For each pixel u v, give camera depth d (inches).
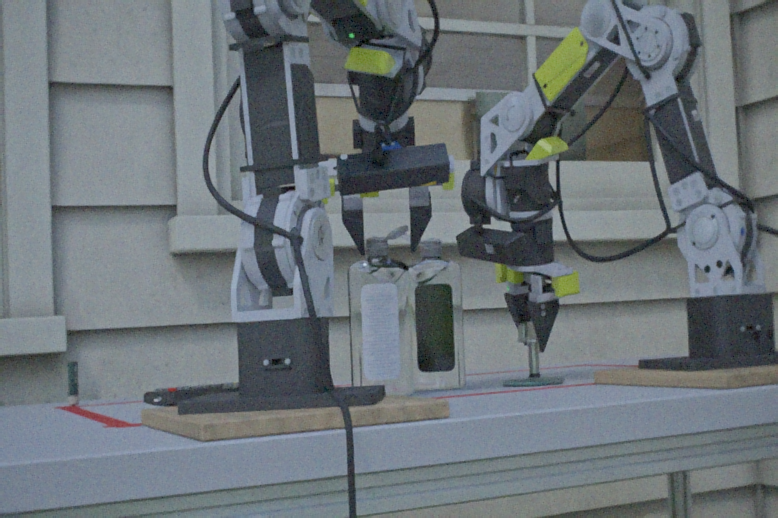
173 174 74.32
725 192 50.04
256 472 35.50
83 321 71.30
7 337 67.42
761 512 93.09
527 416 39.78
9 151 69.32
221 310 75.07
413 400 39.69
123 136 73.32
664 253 90.70
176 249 72.22
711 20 92.80
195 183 74.08
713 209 49.27
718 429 43.40
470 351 83.04
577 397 45.14
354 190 48.05
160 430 40.83
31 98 70.03
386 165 47.86
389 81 48.30
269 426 36.26
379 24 47.15
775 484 91.31
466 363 82.76
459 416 39.57
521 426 39.66
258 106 41.45
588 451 41.26
